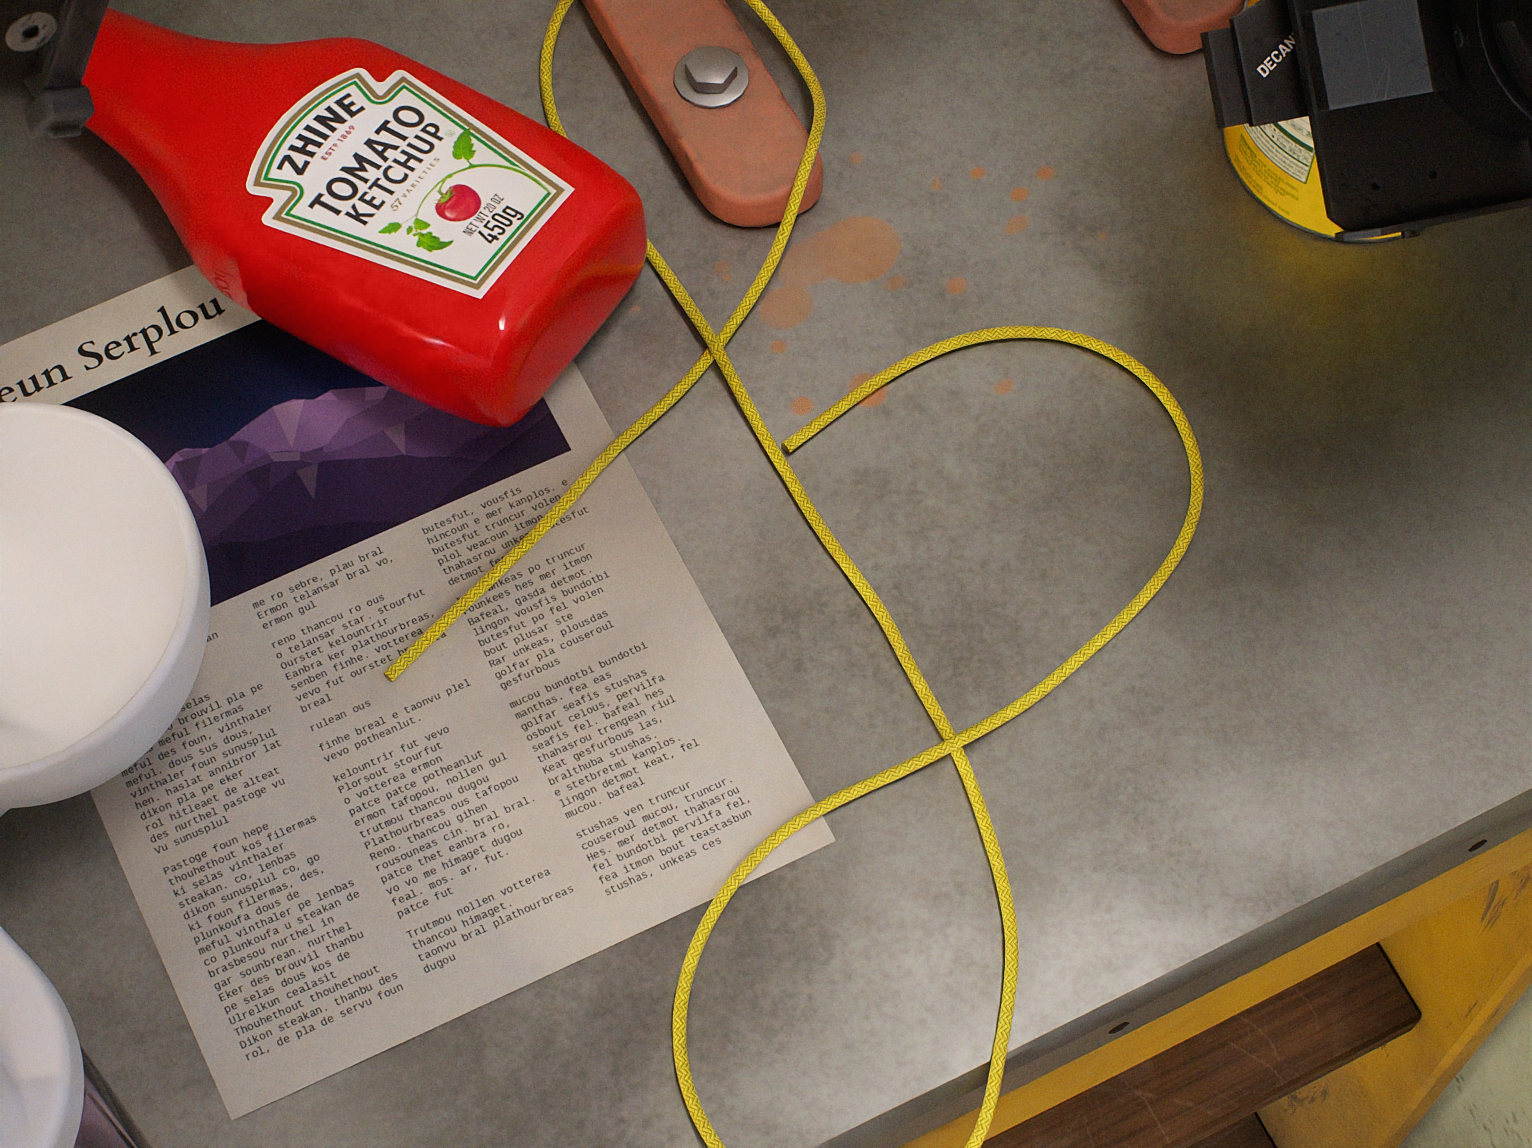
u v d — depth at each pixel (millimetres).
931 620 750
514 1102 694
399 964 708
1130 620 750
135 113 782
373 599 753
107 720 673
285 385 782
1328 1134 1385
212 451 773
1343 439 773
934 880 718
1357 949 862
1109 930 712
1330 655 745
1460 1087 1336
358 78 772
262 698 740
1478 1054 1297
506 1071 697
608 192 750
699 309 792
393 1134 690
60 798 693
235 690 742
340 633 749
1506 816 728
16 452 727
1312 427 775
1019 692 741
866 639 748
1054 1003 704
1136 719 737
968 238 802
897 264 798
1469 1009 1141
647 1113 692
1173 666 744
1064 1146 1170
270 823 725
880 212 806
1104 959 709
